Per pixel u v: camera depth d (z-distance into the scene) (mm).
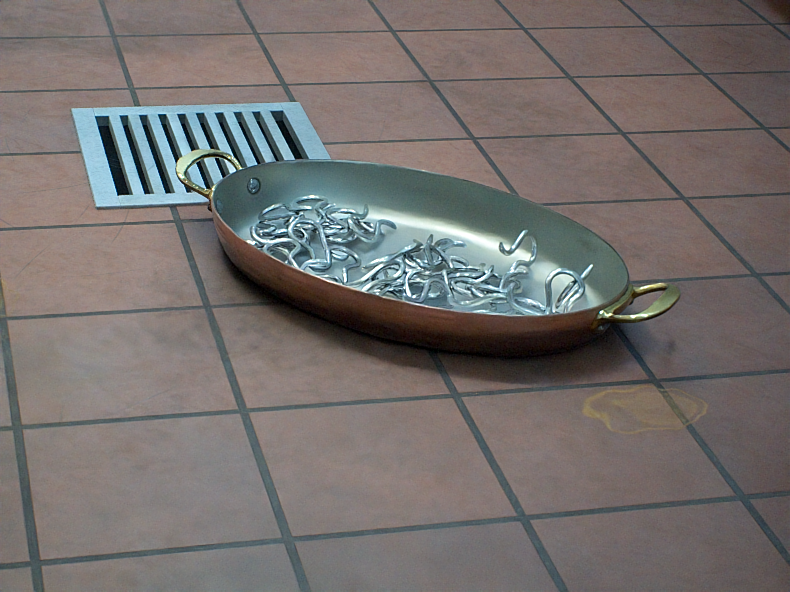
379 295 1272
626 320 1269
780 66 1914
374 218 1489
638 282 1422
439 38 1916
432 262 1366
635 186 1594
